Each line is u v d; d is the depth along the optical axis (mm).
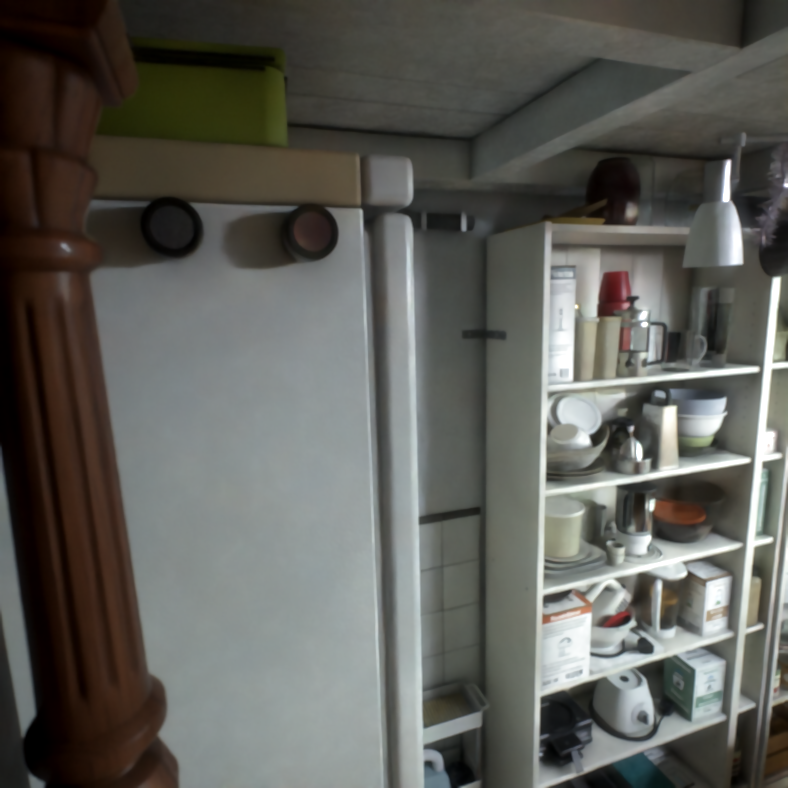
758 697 1847
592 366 1698
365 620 656
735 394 1678
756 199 1765
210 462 564
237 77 527
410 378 627
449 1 549
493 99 1095
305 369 582
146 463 543
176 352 536
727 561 1755
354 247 579
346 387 601
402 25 594
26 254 229
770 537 1750
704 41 658
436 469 1614
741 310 1636
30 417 244
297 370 579
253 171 533
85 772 266
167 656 581
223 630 598
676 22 640
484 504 1692
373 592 654
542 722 1672
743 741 1917
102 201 495
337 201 566
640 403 1804
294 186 548
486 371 1592
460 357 1582
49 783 267
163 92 515
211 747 615
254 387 567
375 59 901
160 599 569
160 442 544
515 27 605
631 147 1480
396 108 1125
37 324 240
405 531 655
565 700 1761
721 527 1765
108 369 518
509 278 1431
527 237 1337
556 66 941
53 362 245
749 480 1658
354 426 611
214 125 530
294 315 569
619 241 1554
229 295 544
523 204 1571
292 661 632
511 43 642
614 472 1539
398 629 674
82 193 250
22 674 535
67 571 260
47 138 231
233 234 536
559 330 1357
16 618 525
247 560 594
